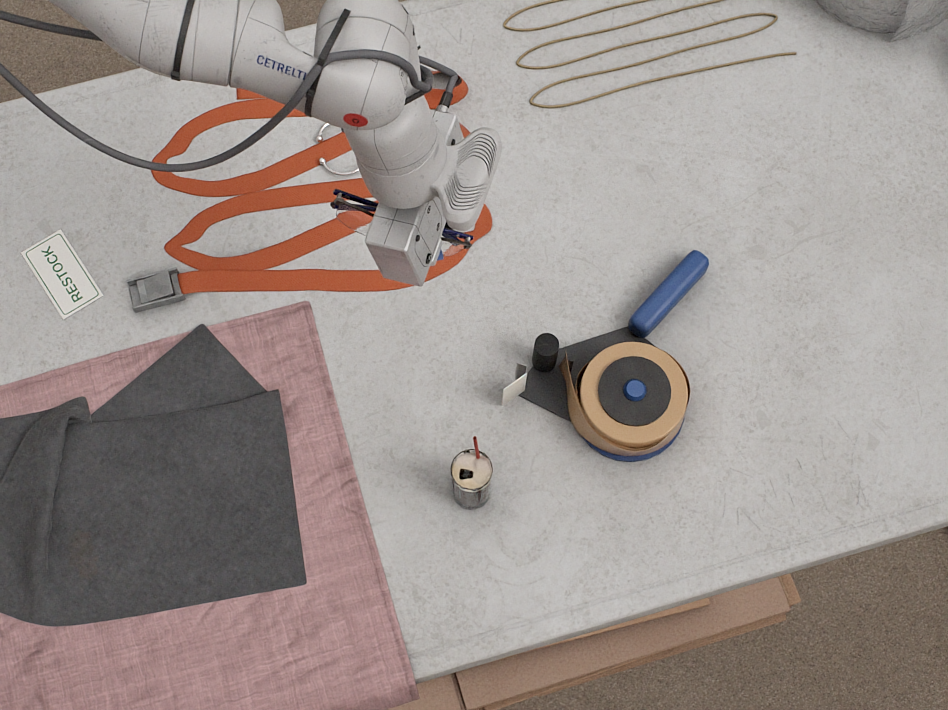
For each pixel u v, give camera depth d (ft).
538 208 5.335
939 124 5.446
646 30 5.572
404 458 5.035
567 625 4.854
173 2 3.358
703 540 4.945
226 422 5.029
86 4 3.362
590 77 5.507
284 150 5.409
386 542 4.942
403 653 4.812
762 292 5.231
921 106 5.470
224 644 4.828
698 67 5.521
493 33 5.567
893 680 7.179
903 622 7.269
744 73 5.513
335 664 4.803
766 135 5.431
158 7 3.349
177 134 5.427
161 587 4.879
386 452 5.042
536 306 5.214
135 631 4.841
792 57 5.535
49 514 4.893
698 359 5.151
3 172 5.379
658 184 5.366
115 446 5.020
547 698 7.150
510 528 4.957
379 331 5.183
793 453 5.042
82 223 5.315
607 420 4.877
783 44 5.553
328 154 5.401
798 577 7.341
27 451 4.980
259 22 3.391
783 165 5.391
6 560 4.909
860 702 7.145
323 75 3.390
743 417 5.083
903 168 5.388
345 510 4.973
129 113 5.457
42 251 5.277
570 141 5.422
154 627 4.845
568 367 4.970
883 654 7.219
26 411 5.084
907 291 5.233
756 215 5.327
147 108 5.464
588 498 4.991
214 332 5.178
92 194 5.352
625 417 4.867
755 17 5.590
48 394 5.104
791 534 4.952
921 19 5.588
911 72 5.515
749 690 7.163
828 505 4.984
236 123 5.444
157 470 4.990
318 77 3.391
